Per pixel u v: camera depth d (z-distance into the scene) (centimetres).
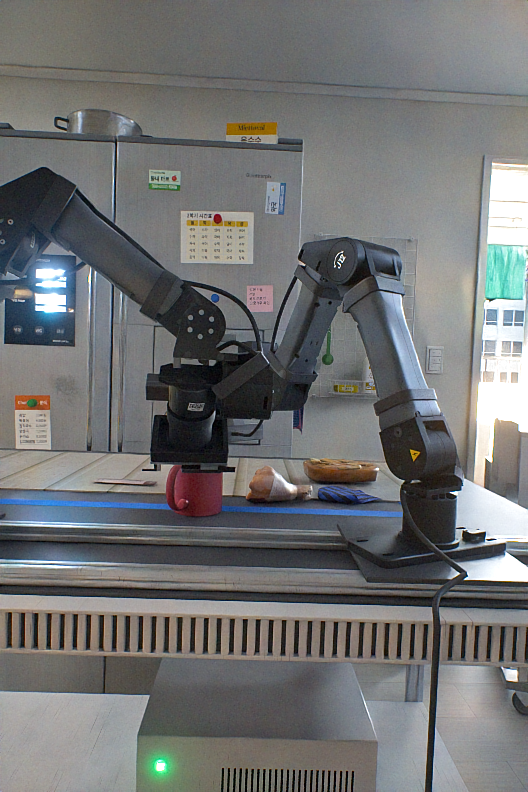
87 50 200.9
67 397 149.0
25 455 128.0
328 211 223.6
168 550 65.1
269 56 200.5
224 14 177.9
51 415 149.1
